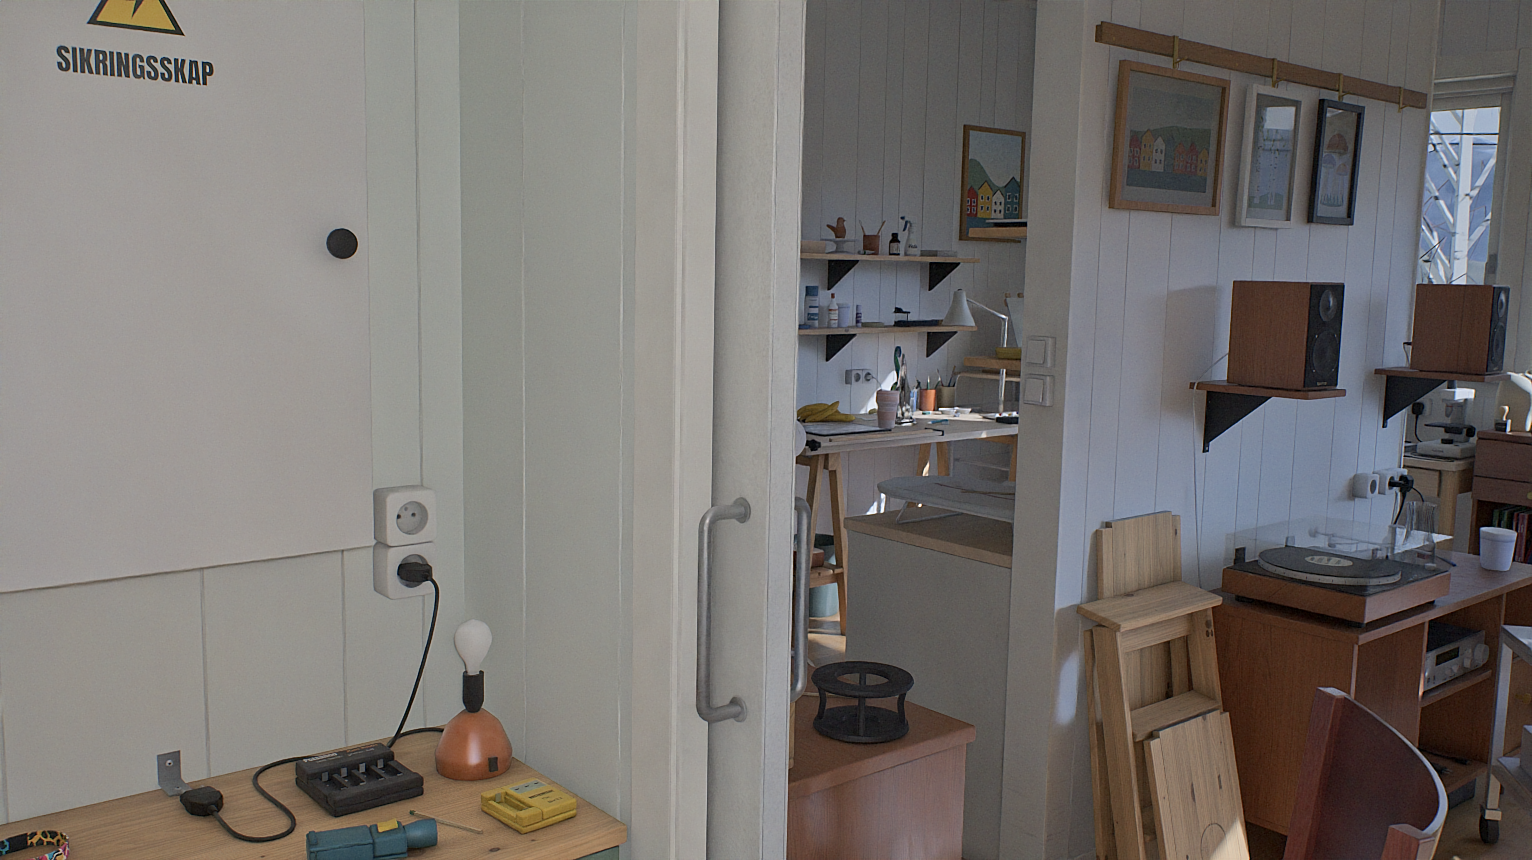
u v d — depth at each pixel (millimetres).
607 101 1325
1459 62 4841
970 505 2994
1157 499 2974
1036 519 2776
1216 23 2918
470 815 1363
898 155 5680
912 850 1647
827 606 5132
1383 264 3553
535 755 1529
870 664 1717
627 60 1293
